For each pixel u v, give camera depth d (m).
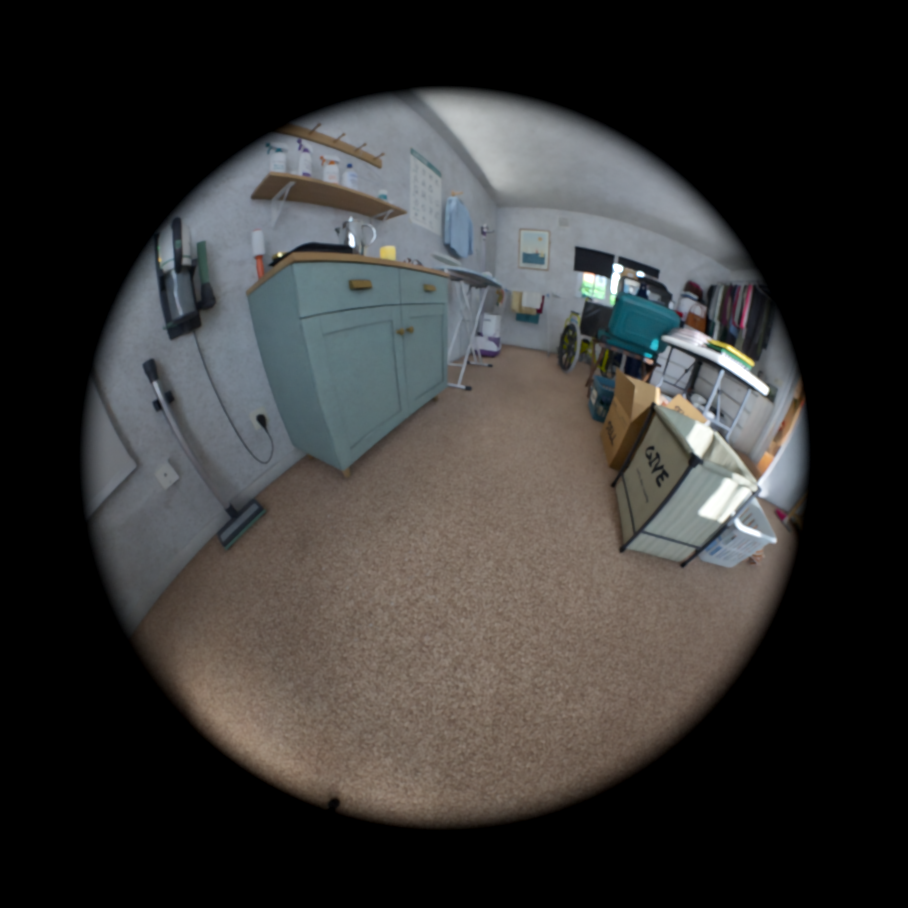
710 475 0.309
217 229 0.227
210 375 0.474
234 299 0.442
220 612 0.364
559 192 1.271
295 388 0.627
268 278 0.389
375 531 0.683
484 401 1.471
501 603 0.500
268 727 0.164
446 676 0.356
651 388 0.924
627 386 0.768
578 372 2.324
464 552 0.628
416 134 0.488
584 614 0.441
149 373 0.236
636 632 0.356
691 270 1.166
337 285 0.486
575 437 1.132
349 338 0.620
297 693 0.268
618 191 0.799
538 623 0.445
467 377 1.886
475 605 0.500
